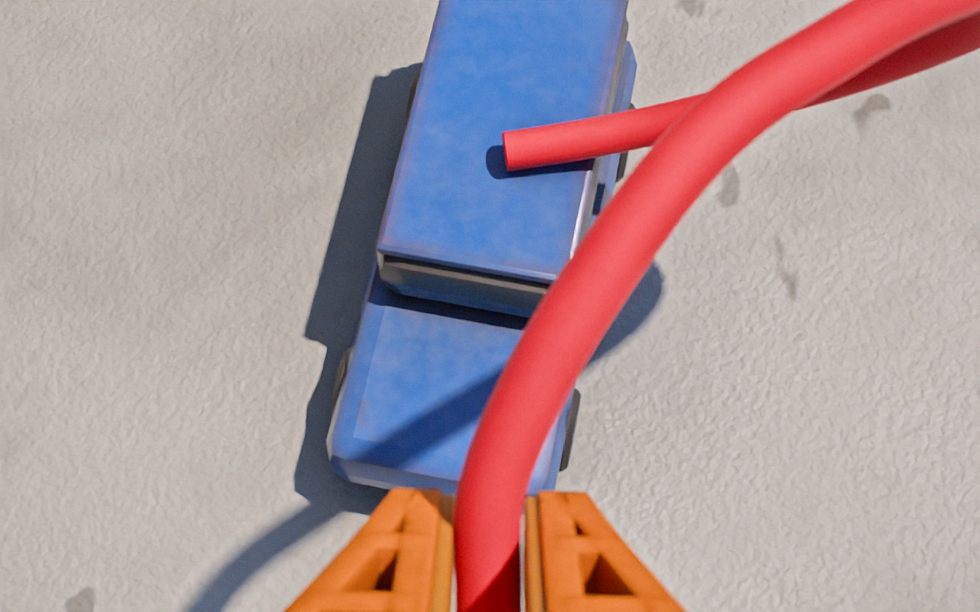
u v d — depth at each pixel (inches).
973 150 9.58
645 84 9.83
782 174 9.55
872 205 9.45
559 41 8.69
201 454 8.93
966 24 6.76
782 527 8.68
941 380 9.00
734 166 9.58
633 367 9.08
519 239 8.21
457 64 8.64
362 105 9.82
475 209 8.29
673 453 8.86
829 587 8.54
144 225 9.52
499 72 8.62
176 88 9.90
